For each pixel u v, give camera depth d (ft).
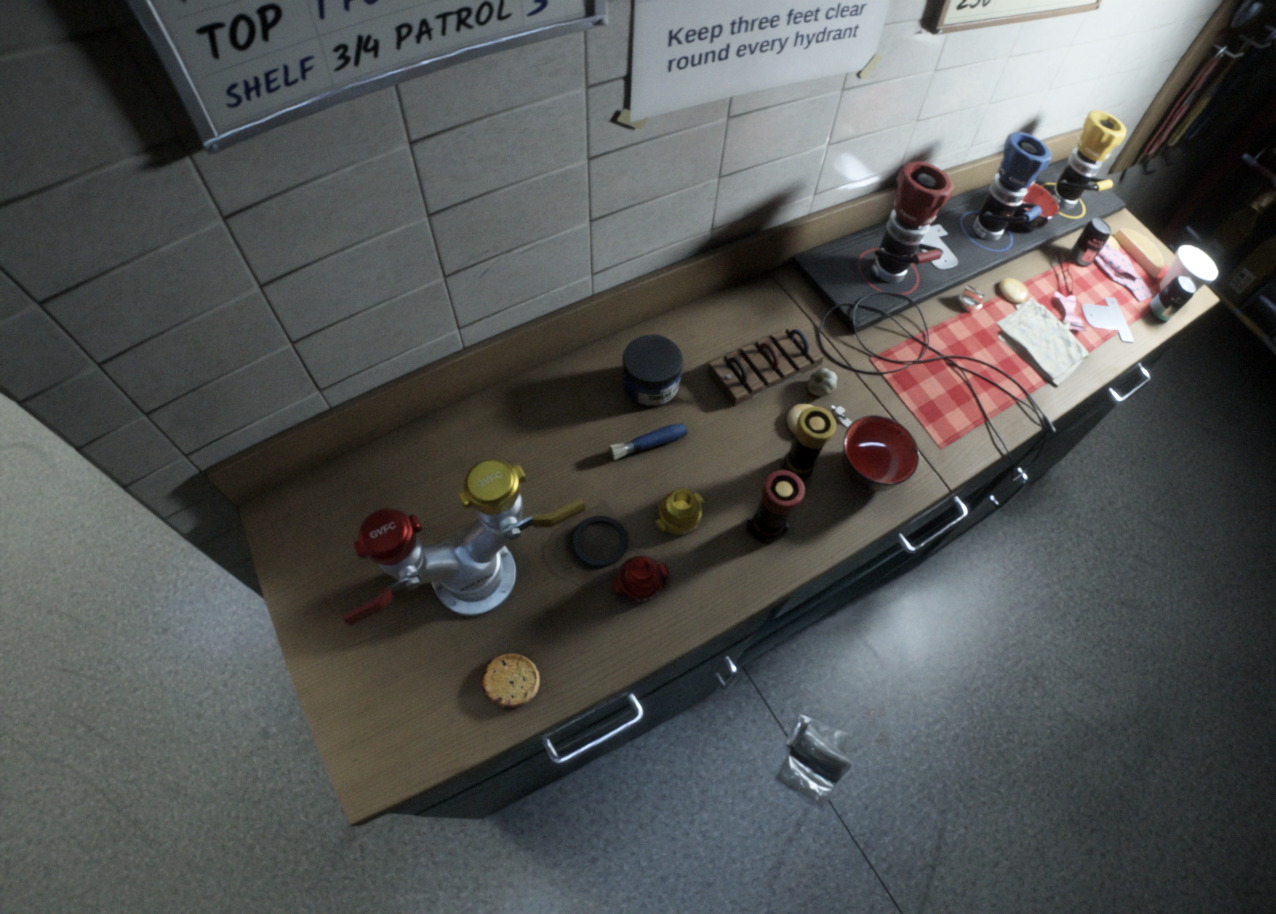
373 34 1.907
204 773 5.088
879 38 3.063
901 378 3.856
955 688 5.777
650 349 3.573
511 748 2.850
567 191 2.969
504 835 5.076
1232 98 5.722
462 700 2.925
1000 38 3.483
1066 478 6.871
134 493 2.893
